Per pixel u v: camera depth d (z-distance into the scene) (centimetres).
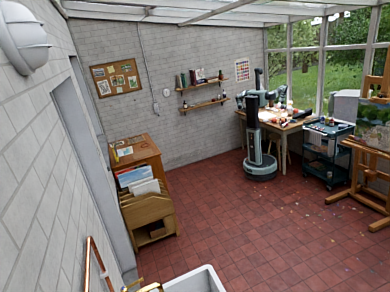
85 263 74.9
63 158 91.5
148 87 399.1
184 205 358.1
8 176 47.3
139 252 290.9
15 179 49.6
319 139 310.9
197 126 453.7
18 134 57.8
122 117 400.1
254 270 245.1
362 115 263.5
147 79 394.5
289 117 387.6
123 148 365.8
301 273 235.0
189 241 293.3
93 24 345.0
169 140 443.0
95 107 380.8
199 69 410.0
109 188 231.9
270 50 434.0
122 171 298.7
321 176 334.4
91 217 109.5
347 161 347.7
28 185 54.7
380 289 213.6
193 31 395.5
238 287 232.0
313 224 286.7
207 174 427.2
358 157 290.4
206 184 399.0
